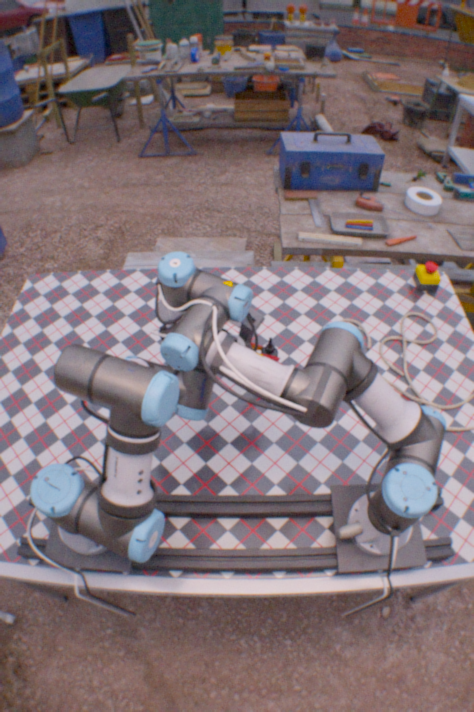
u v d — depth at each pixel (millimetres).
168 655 1352
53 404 1032
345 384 625
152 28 4056
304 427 991
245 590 766
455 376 1077
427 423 698
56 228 3005
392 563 663
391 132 3917
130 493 595
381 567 741
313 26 6040
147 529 609
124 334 1177
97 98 3269
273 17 7755
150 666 1324
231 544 822
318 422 604
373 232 1537
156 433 582
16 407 1025
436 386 1058
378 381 674
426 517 844
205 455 948
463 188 1767
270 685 1285
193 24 5645
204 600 1481
